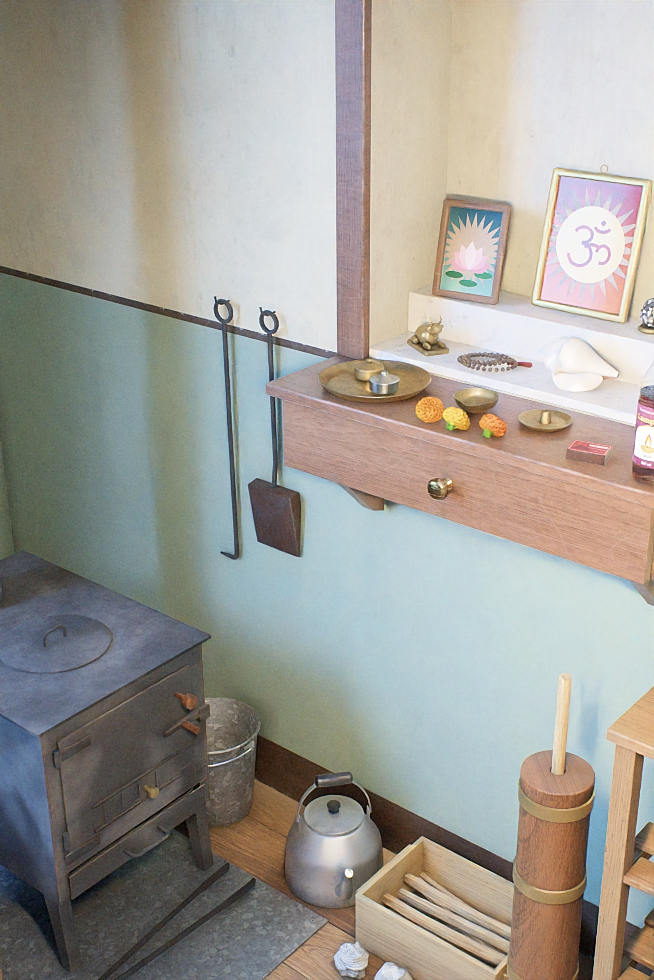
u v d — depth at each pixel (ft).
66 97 7.874
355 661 7.870
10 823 7.177
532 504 5.833
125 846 7.382
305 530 7.773
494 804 7.505
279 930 7.611
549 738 7.063
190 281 7.705
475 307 6.897
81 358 8.628
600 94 6.424
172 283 7.813
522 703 7.106
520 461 5.752
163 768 7.474
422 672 7.529
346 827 7.741
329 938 7.565
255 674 8.544
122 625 7.571
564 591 6.664
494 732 7.315
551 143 6.683
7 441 9.526
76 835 7.040
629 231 6.487
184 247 7.642
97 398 8.660
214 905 7.802
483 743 7.400
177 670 7.360
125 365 8.355
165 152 7.483
